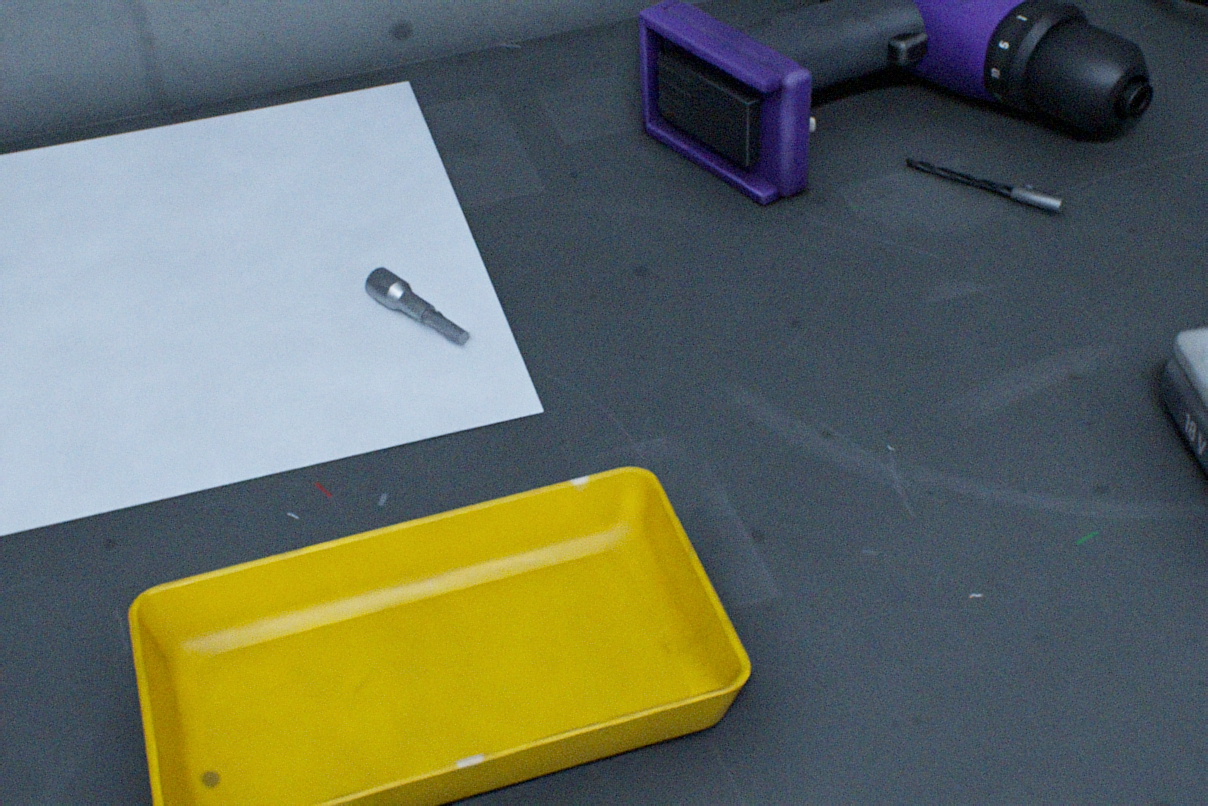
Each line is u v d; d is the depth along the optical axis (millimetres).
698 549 704
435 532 686
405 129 958
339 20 1006
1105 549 691
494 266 859
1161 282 815
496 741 633
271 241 886
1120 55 868
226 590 673
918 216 867
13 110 985
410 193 911
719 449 748
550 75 993
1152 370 769
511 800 618
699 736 634
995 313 806
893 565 691
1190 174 877
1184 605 667
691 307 824
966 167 896
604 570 693
